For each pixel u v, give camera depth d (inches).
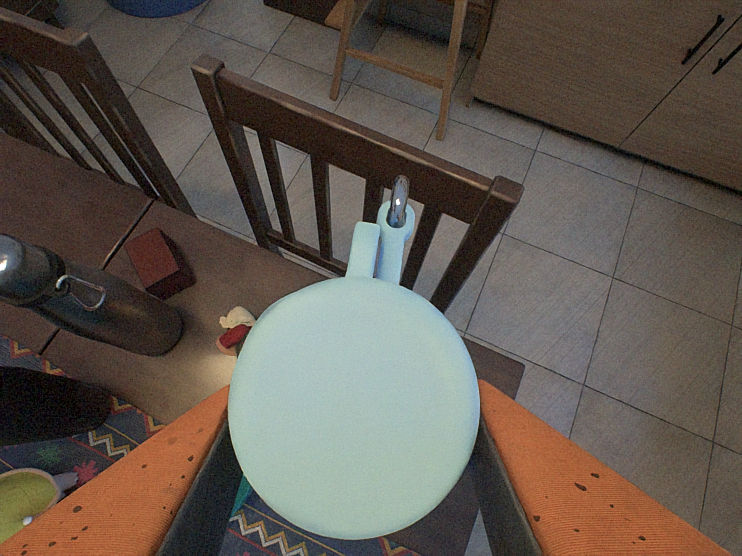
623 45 44.94
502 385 20.27
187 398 20.01
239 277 22.17
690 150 52.51
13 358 20.52
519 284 53.33
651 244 55.37
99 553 2.22
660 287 53.27
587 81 50.34
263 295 21.82
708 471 45.88
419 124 62.09
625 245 55.31
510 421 3.22
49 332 21.10
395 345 3.20
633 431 47.23
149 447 3.02
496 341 50.75
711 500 44.83
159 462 2.87
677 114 49.11
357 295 3.26
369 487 2.97
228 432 3.33
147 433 19.34
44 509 16.01
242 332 17.42
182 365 20.55
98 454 19.05
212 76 18.54
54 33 19.40
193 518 2.65
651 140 53.65
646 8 40.99
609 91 50.25
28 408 14.31
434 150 60.48
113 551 2.23
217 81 18.93
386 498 2.95
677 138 51.83
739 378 49.33
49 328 21.17
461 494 18.61
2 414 13.22
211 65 18.54
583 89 51.49
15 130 31.85
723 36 40.29
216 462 3.06
